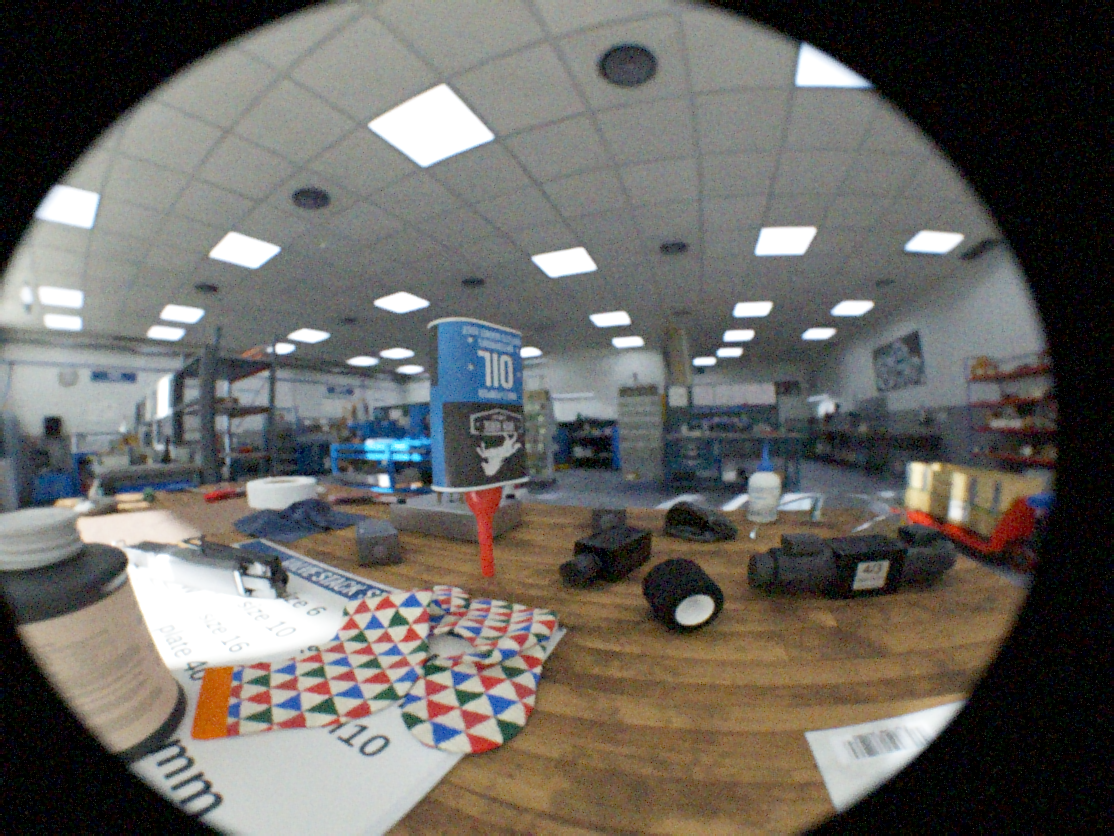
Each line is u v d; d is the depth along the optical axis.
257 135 1.199
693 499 4.062
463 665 0.173
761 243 2.703
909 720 0.063
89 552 0.086
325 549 0.397
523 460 0.343
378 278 3.782
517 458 0.335
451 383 0.287
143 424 2.659
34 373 2.543
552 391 8.851
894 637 0.125
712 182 1.912
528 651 0.190
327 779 0.079
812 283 3.396
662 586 0.214
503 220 2.714
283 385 7.291
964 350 2.220
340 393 8.830
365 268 3.464
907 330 3.376
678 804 0.067
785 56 0.634
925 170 0.967
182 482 1.452
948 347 2.514
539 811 0.073
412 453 6.269
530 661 0.178
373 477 3.836
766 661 0.148
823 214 1.951
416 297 4.553
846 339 5.607
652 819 0.062
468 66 0.994
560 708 0.139
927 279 2.397
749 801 0.059
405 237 2.893
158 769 0.053
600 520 0.467
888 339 3.978
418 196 2.241
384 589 0.289
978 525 1.070
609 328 6.374
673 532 0.428
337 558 0.368
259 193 1.779
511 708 0.135
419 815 0.069
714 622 0.206
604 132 1.532
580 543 0.325
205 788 0.054
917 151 0.853
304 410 7.846
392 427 4.276
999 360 1.641
